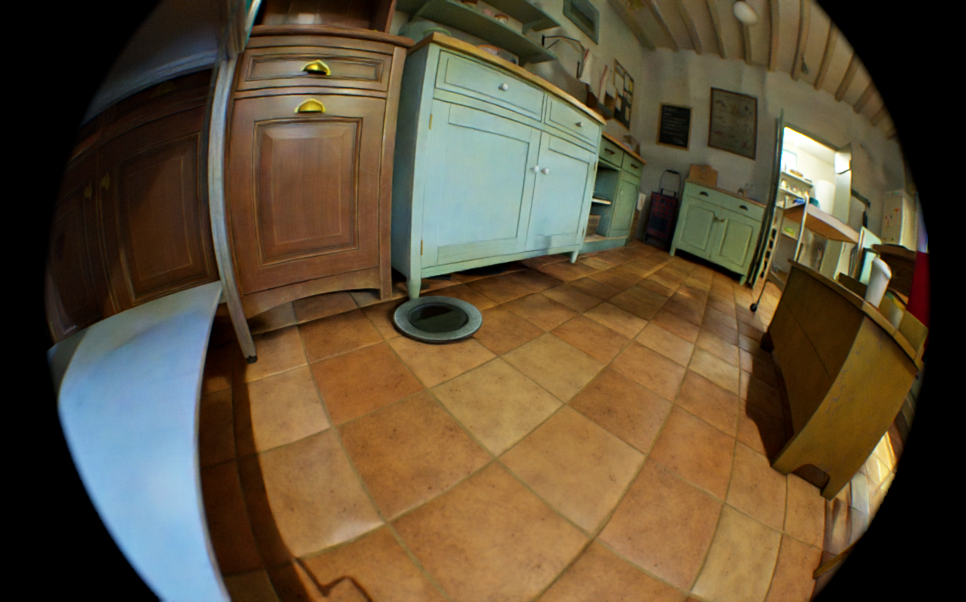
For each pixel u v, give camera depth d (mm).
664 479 384
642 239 3240
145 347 189
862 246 388
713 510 290
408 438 457
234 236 507
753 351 842
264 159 495
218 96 251
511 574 247
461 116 754
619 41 1916
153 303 288
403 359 669
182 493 82
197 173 363
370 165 708
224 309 542
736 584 121
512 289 1150
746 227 1850
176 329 256
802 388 354
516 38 1086
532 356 740
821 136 912
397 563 243
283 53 369
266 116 438
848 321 209
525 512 346
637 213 2557
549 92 939
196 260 443
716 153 2176
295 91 457
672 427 508
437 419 510
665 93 2358
